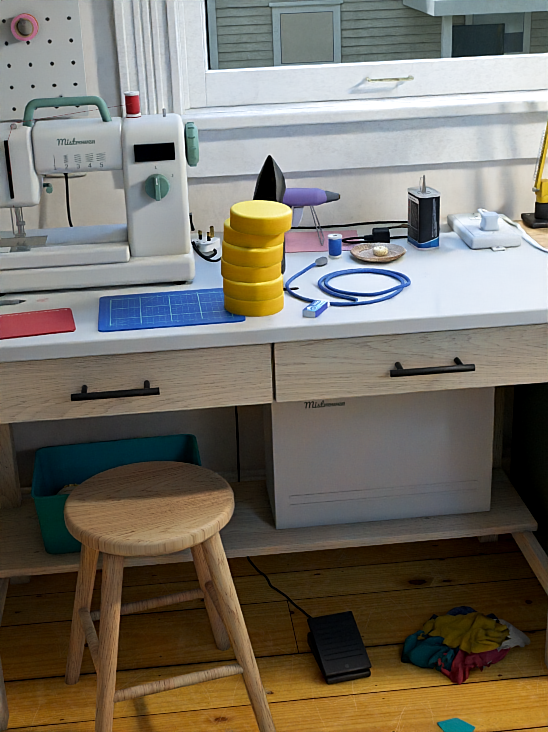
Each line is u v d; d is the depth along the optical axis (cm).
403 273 208.9
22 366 184.1
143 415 256.2
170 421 257.4
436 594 247.8
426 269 210.6
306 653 230.1
